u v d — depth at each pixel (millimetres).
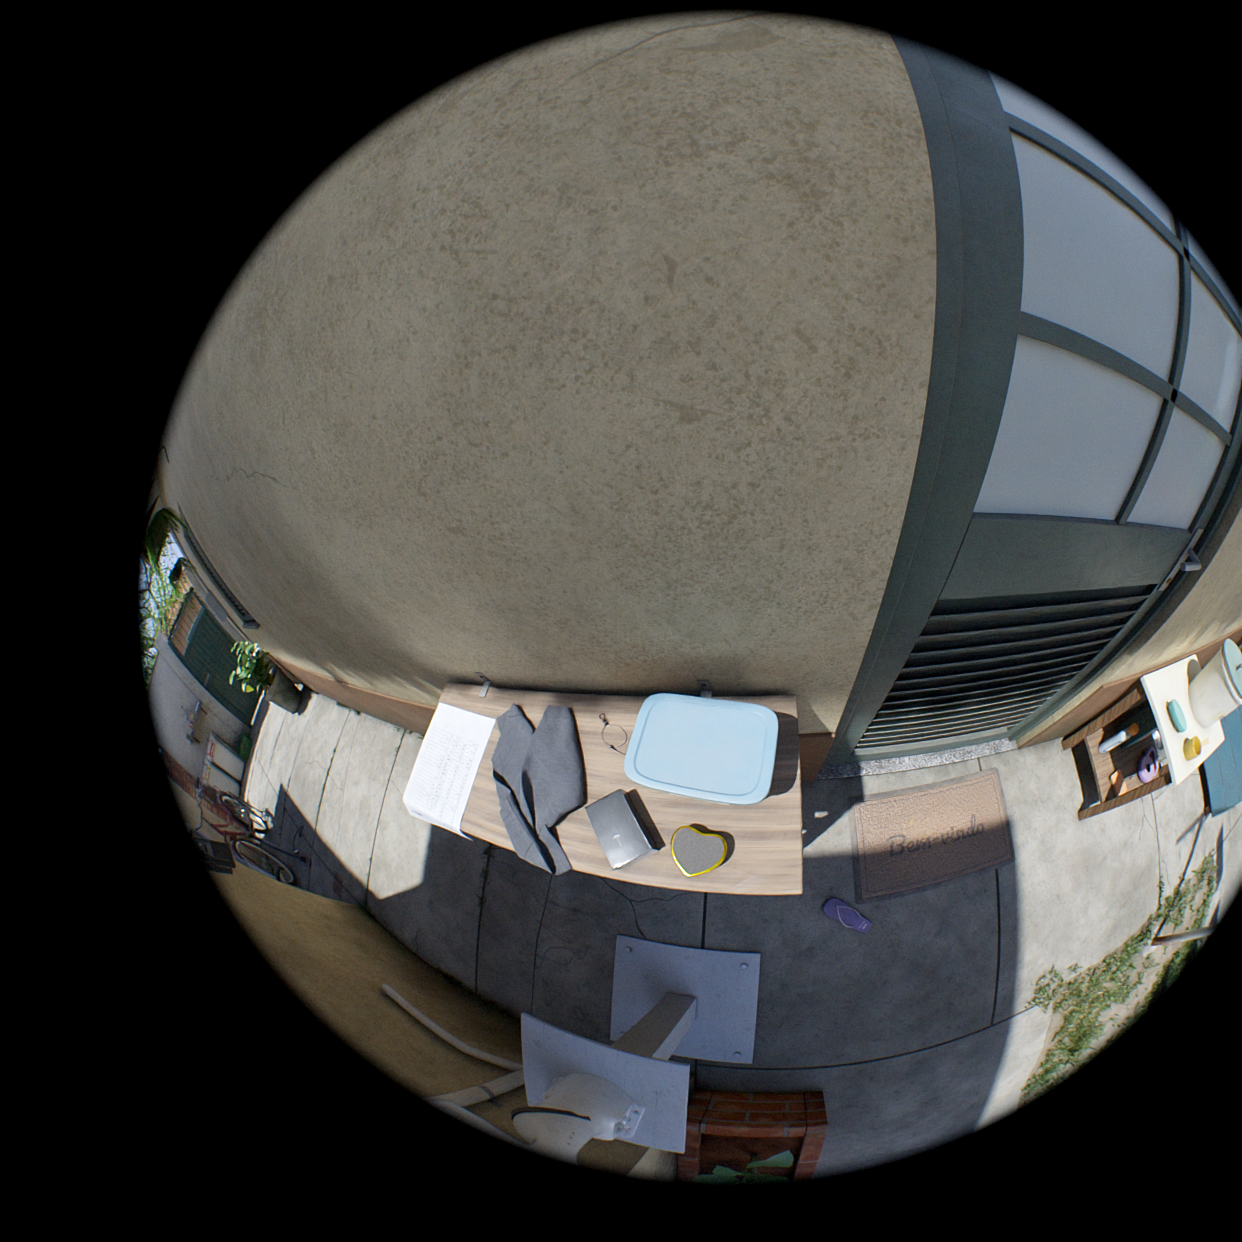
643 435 253
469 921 784
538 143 63
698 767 403
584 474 280
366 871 813
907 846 915
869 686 667
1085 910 473
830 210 119
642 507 307
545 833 424
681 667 529
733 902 893
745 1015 585
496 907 853
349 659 738
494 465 268
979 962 539
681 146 86
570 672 572
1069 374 198
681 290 169
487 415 229
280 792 960
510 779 493
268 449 174
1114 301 109
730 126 73
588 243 137
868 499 288
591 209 118
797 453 260
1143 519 295
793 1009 589
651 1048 322
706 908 886
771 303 174
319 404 169
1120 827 623
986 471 296
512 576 385
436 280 129
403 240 87
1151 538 302
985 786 976
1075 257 100
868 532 316
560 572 377
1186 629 420
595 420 242
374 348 153
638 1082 172
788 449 258
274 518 273
